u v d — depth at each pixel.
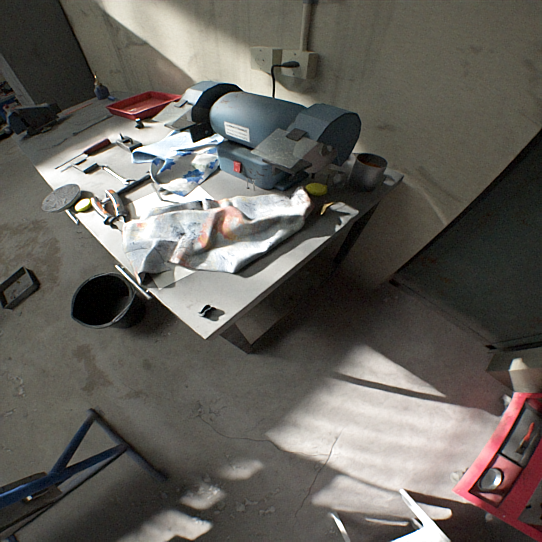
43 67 0.833
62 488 0.697
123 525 0.655
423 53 0.323
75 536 0.577
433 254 0.983
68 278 1.343
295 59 0.465
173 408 1.012
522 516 0.435
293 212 0.463
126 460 0.851
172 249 0.458
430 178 0.588
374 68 0.414
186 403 1.030
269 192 0.552
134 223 0.481
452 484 0.791
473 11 0.201
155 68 0.789
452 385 1.079
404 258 0.925
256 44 0.498
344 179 0.545
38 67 0.813
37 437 0.842
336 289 1.359
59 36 0.739
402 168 0.621
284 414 1.022
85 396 0.999
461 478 0.737
